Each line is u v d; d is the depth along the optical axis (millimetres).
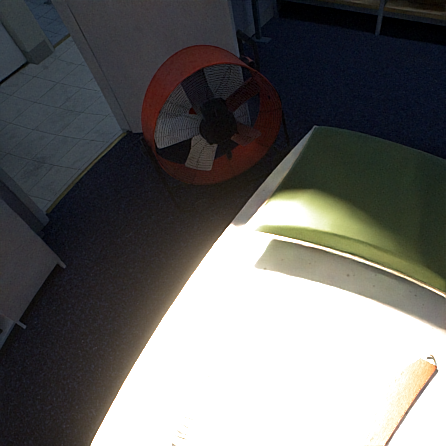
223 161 1657
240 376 567
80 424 1373
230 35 1291
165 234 1648
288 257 631
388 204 538
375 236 536
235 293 614
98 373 1438
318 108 1965
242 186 1668
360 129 1862
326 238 561
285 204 576
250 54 2334
